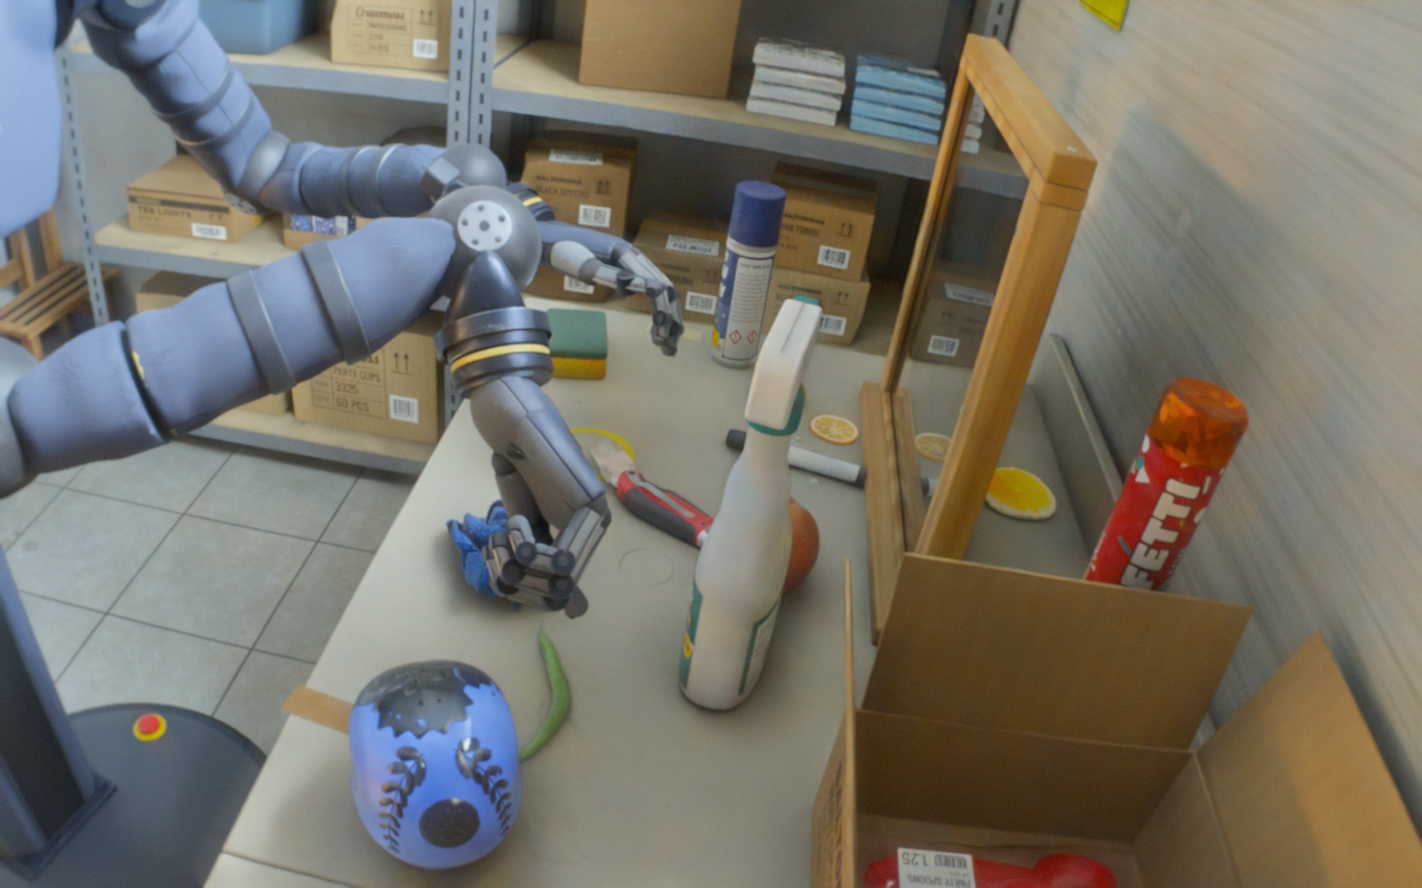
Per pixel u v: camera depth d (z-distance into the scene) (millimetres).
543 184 1840
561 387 992
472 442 893
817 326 595
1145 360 873
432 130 2070
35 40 635
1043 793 599
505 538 545
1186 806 565
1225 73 766
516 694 664
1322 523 558
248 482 2159
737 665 652
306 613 1870
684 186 2234
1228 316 722
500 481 587
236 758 1278
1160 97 908
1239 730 538
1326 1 607
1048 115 613
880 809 617
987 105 728
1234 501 673
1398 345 504
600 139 1963
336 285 519
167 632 1758
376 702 507
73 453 478
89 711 1283
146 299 2055
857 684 721
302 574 1954
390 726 493
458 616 715
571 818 590
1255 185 699
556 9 2025
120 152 2256
